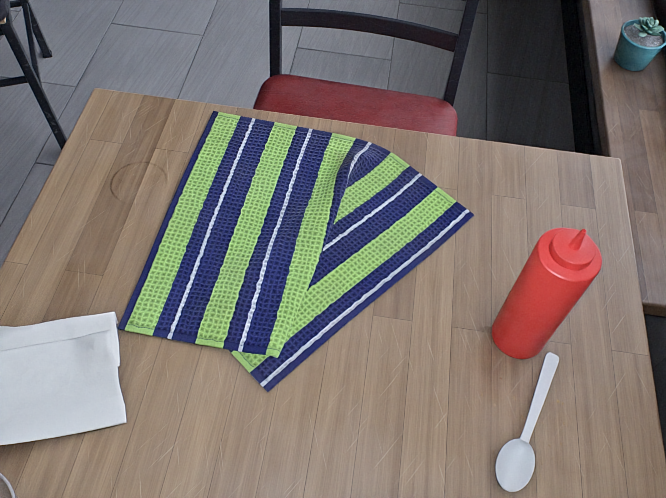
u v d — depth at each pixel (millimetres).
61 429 583
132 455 581
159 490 565
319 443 595
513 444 594
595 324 680
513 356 650
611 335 673
